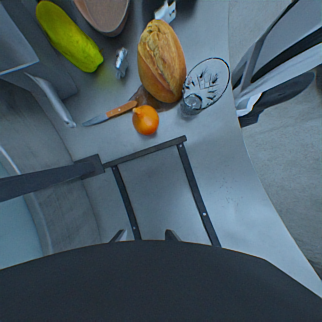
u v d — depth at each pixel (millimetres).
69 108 292
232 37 868
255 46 404
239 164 243
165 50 168
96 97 276
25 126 257
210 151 248
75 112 291
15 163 225
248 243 264
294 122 876
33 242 234
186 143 255
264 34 387
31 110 280
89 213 312
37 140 262
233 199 255
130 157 252
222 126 238
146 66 181
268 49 344
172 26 233
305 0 308
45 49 238
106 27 249
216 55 226
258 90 392
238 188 250
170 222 289
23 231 227
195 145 252
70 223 267
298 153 896
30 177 185
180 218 283
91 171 285
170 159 266
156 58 174
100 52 249
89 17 249
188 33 230
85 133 295
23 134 249
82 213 294
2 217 214
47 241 234
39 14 197
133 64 252
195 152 254
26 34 219
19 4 247
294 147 894
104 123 283
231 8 860
